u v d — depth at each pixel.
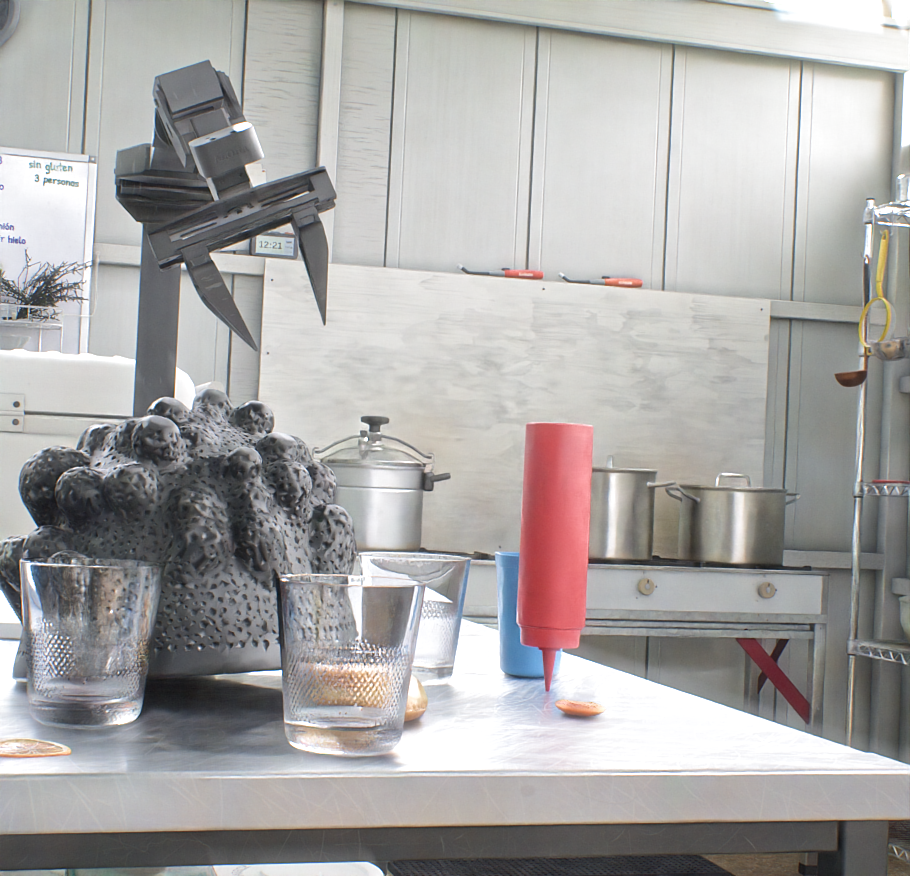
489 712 1.143
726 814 0.953
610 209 5.087
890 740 5.285
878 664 5.288
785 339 5.253
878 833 0.993
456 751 0.975
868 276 4.537
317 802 0.884
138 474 1.105
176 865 0.878
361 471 4.338
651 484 4.577
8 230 4.512
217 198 1.290
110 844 0.868
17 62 4.586
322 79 4.795
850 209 5.325
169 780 0.862
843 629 5.299
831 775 0.972
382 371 4.810
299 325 4.741
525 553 1.261
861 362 4.580
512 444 4.921
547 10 4.952
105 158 4.651
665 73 5.145
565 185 5.045
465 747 0.991
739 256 5.210
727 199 5.200
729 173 5.203
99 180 4.646
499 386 4.912
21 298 4.425
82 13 4.638
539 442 1.256
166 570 1.092
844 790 0.975
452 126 4.944
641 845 0.953
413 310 4.839
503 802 0.914
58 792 0.846
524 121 5.010
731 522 4.602
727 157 5.202
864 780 0.978
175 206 1.660
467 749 0.984
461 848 0.922
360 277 4.794
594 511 4.537
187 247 1.287
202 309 4.724
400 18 4.902
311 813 0.883
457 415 4.873
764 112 5.241
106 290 4.648
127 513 1.108
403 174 4.899
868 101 5.348
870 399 5.337
